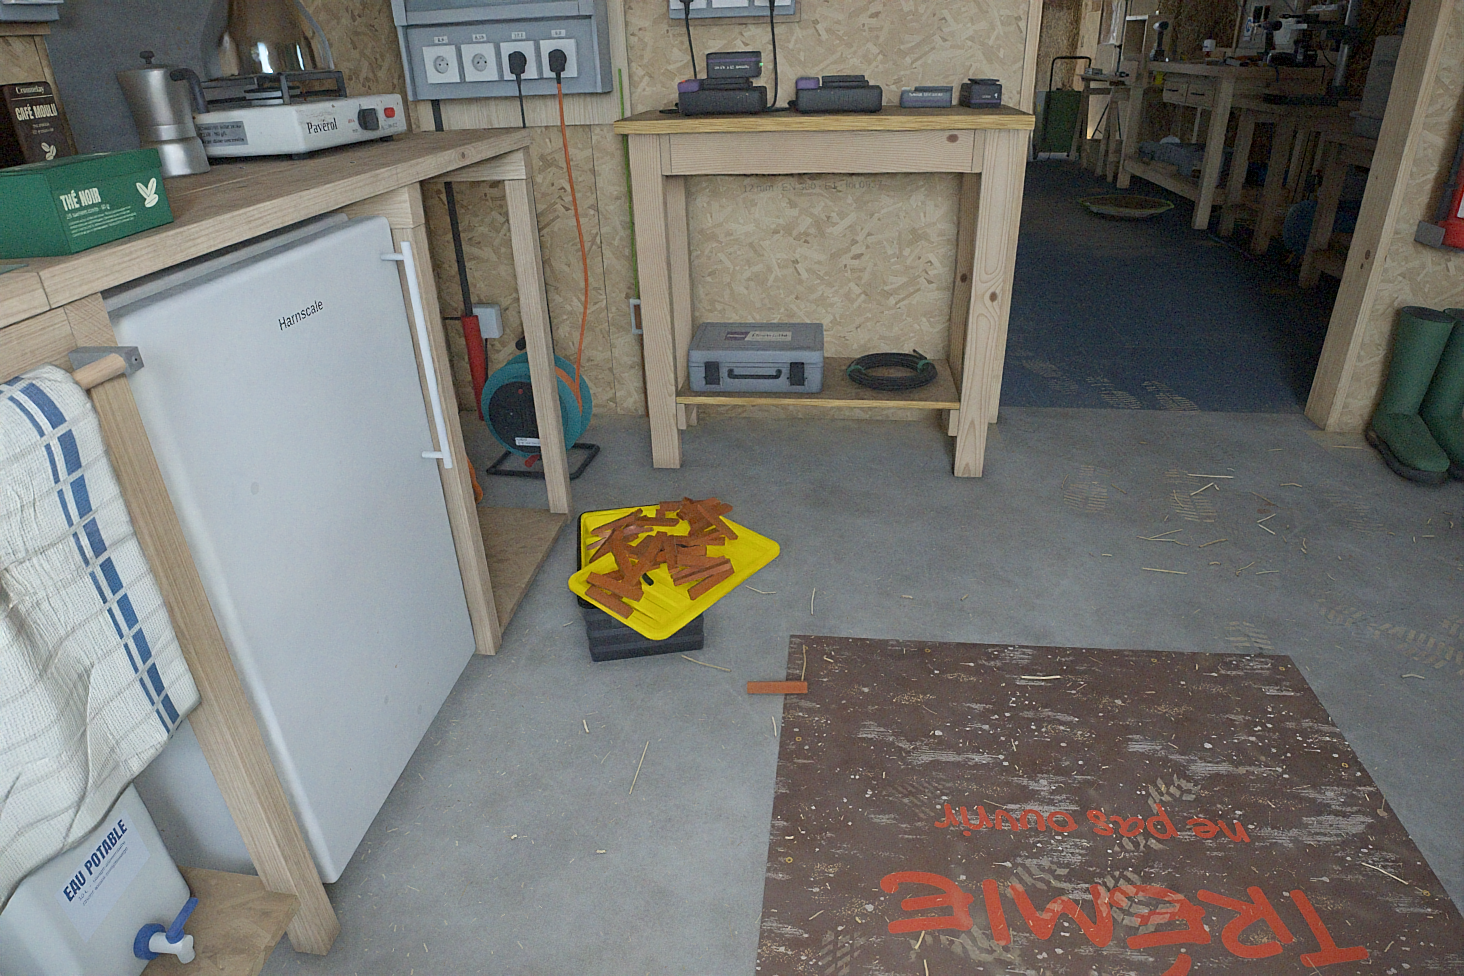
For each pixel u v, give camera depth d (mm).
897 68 2033
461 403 2606
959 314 2220
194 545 828
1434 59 1863
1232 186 4504
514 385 2092
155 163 752
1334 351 2267
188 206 875
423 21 1971
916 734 1341
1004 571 1747
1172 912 1041
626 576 1430
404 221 1192
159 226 764
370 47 2011
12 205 643
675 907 1080
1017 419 2438
